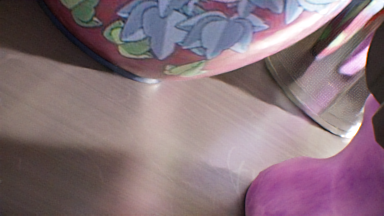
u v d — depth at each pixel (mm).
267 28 341
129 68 367
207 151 379
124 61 362
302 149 447
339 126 486
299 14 340
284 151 431
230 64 363
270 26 340
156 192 330
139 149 344
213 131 396
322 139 473
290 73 481
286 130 450
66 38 368
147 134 356
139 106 368
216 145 388
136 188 323
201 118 397
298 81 478
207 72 369
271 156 417
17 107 310
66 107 331
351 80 471
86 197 300
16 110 309
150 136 356
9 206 271
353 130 494
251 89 458
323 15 351
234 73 459
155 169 341
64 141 314
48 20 369
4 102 307
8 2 358
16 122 304
